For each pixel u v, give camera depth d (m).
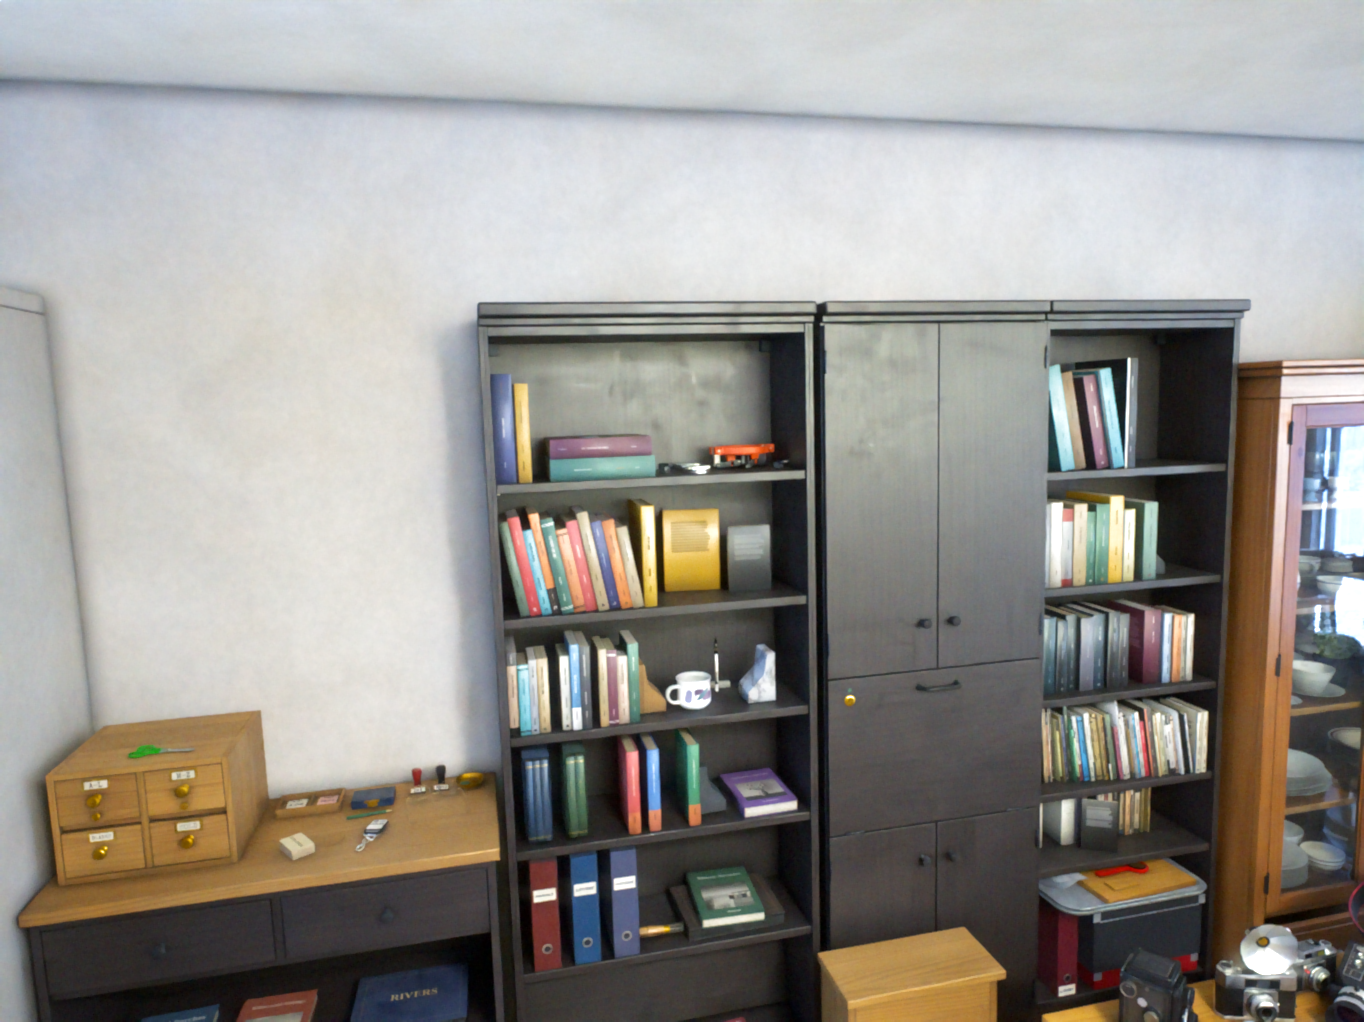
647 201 2.320
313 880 1.872
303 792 2.286
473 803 2.186
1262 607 2.458
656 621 2.423
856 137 2.431
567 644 2.161
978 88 2.212
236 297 2.123
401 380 2.229
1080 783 2.533
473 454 2.290
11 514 1.833
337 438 2.210
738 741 2.518
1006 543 2.314
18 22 1.687
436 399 2.254
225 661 2.208
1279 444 2.382
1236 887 2.599
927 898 2.380
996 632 2.337
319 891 1.893
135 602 2.146
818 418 2.199
